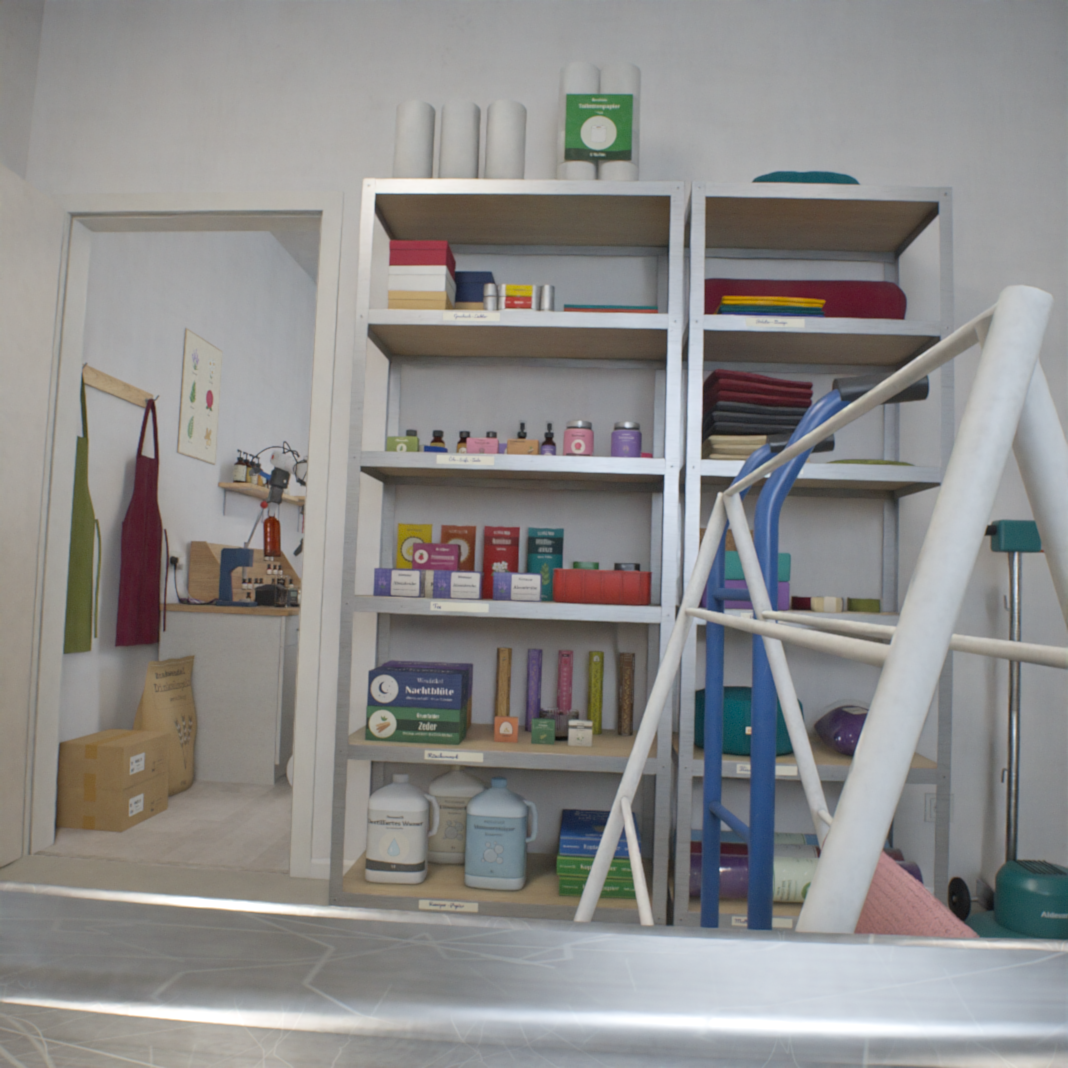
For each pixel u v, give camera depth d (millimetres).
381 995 169
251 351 5113
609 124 2492
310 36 2958
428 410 2851
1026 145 2793
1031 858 2654
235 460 4936
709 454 2432
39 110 3000
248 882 2699
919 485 2518
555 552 2668
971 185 2795
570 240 2795
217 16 2983
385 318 2402
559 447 2819
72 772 3175
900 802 2688
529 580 2413
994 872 2658
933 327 2315
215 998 169
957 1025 162
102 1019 163
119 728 3753
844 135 2830
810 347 2582
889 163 2815
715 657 1238
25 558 2785
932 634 233
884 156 2818
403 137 2501
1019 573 2483
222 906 172
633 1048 161
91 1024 161
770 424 2384
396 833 2394
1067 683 2681
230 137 2951
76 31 3012
